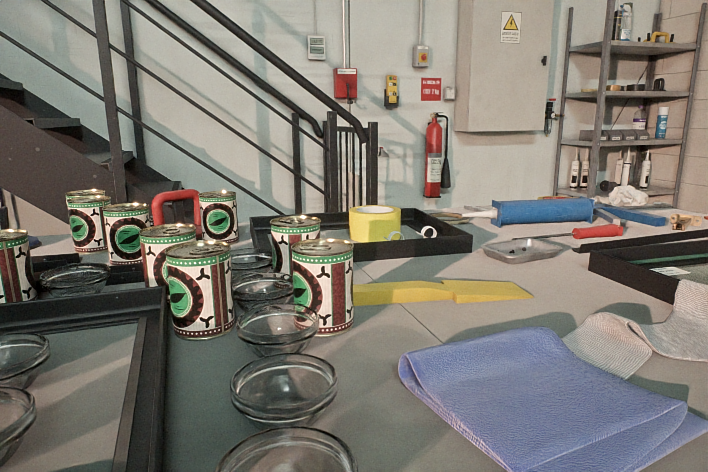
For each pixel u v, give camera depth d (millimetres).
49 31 2643
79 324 611
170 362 527
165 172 2974
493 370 479
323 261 560
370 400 453
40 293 738
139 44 2783
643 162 3693
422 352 474
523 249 931
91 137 2765
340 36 3105
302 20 3016
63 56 2687
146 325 611
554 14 3518
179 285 563
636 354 530
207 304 569
